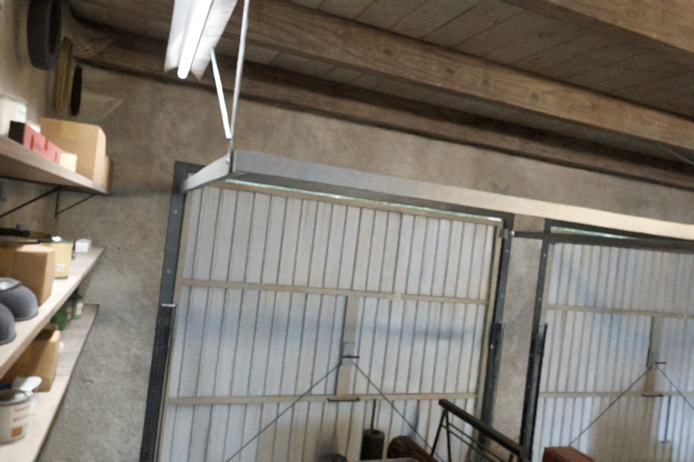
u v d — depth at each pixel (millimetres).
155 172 2932
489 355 3901
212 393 3181
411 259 3644
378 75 2250
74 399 2833
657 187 4480
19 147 657
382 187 1242
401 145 3520
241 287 3166
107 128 2829
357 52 2146
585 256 4296
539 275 4023
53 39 1712
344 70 2819
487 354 3898
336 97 3040
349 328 3467
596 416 4428
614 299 4420
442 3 1898
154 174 2931
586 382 4344
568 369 4269
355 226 3492
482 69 2385
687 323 4776
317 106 2999
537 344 4044
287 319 3340
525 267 3978
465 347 3878
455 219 3733
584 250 4259
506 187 3872
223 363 3198
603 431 4467
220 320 3178
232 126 1147
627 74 2396
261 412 3294
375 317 3578
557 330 4218
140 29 2558
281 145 3202
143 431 2969
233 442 3246
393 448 3315
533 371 3994
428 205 3614
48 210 2413
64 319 2149
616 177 4292
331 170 1190
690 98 2632
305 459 3412
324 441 3481
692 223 4670
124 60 2603
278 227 3288
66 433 2827
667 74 2343
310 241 3375
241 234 3201
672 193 4554
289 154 3224
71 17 2338
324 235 3410
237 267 3201
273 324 3284
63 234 2774
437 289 3764
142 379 2960
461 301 3787
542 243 4023
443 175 3658
